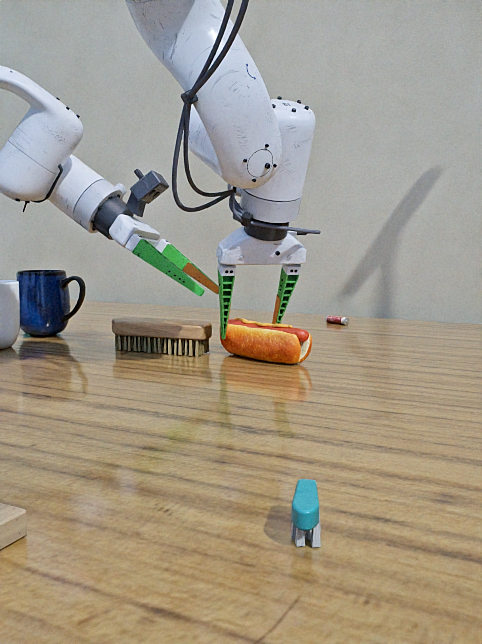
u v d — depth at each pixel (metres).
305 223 1.457
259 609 0.292
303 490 0.366
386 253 1.384
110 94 1.649
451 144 1.302
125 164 1.653
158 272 1.645
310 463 0.481
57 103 0.828
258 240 0.816
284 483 0.442
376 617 0.287
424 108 1.317
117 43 1.622
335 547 0.351
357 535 0.365
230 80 0.610
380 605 0.296
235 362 0.868
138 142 1.628
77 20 1.668
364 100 1.368
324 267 1.449
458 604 0.297
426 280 1.353
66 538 0.360
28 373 0.792
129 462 0.482
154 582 0.315
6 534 0.347
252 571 0.325
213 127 0.627
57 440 0.533
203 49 0.603
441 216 1.326
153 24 0.600
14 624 0.280
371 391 0.708
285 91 1.443
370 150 1.374
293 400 0.667
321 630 0.277
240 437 0.543
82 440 0.533
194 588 0.309
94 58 1.658
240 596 0.303
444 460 0.489
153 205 1.629
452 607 0.295
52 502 0.409
